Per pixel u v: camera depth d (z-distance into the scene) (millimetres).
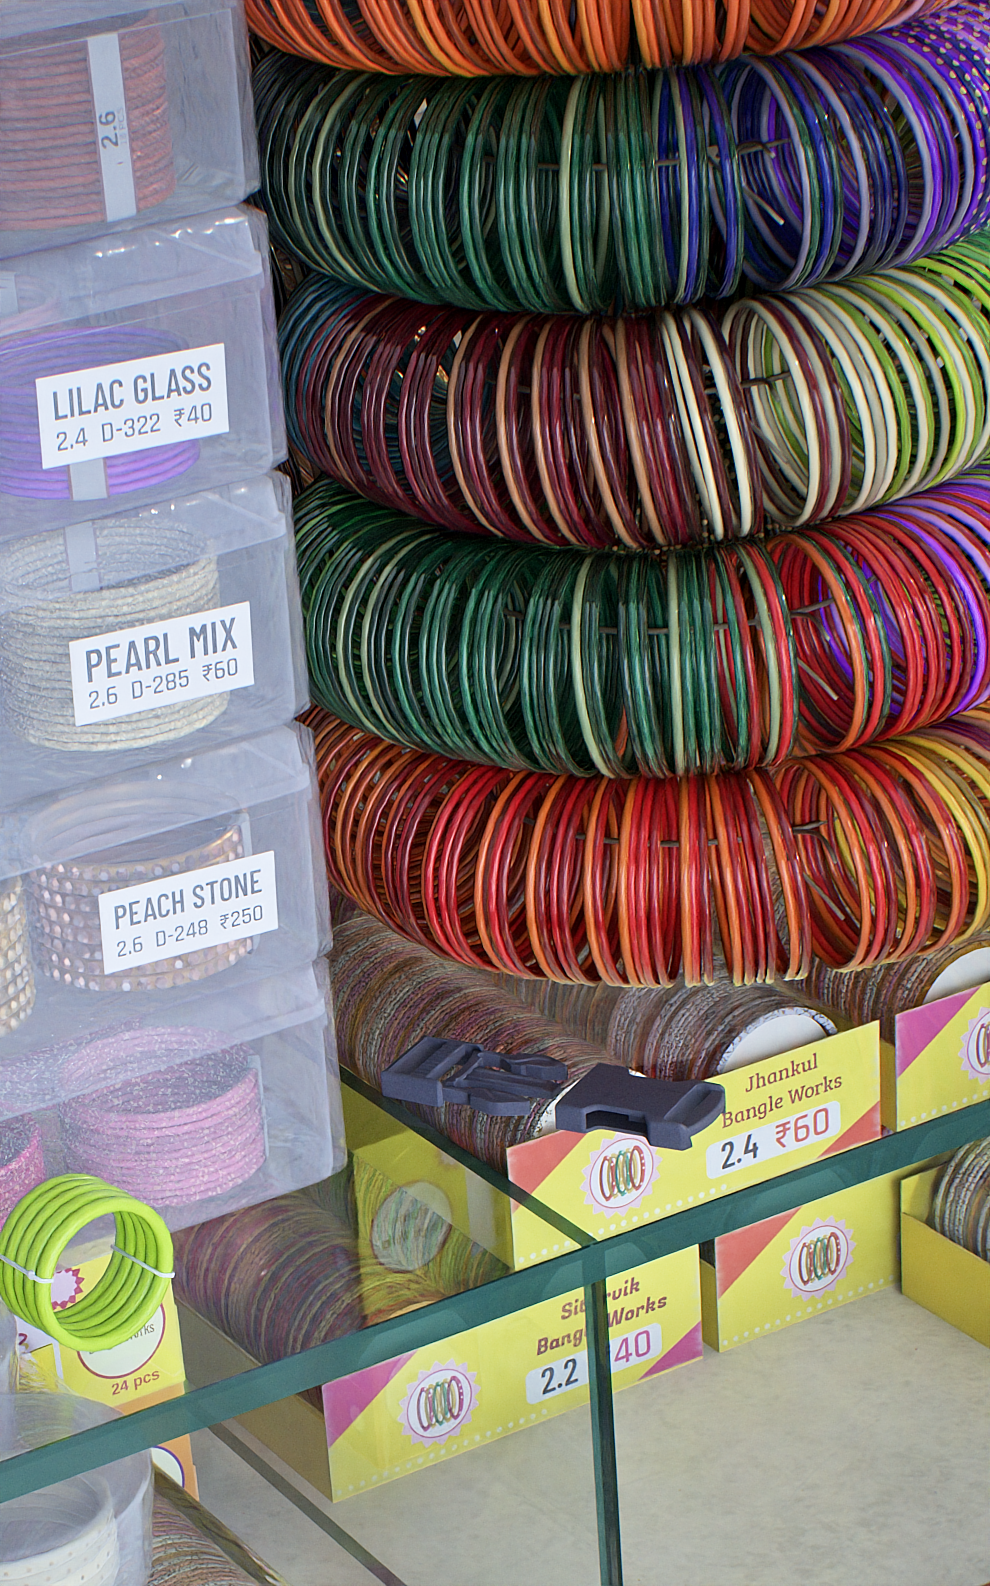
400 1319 1070
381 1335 1069
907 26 1146
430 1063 1191
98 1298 1084
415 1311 1072
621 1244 1100
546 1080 1178
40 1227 1050
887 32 1142
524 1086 1176
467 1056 1203
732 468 1333
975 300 3193
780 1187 1123
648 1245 1106
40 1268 1045
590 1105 1154
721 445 1335
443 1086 1180
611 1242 1098
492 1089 1175
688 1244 1113
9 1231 1058
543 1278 1091
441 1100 1181
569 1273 1095
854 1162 1134
